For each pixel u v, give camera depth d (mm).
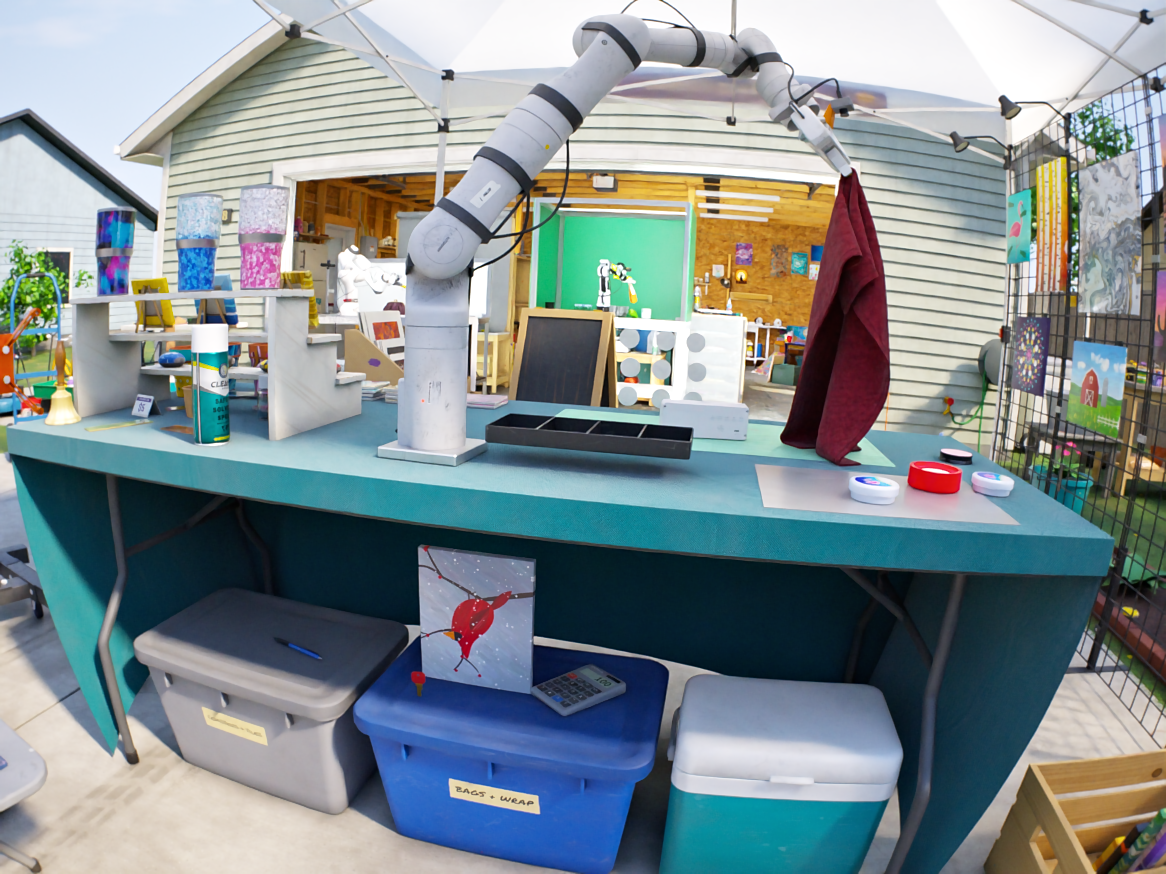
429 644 1223
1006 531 750
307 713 1091
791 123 1141
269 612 1428
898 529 770
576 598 1661
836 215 1059
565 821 1066
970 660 1049
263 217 1031
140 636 1218
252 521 1829
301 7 1973
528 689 1203
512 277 7688
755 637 1590
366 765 1303
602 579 1644
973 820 837
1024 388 2434
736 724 1050
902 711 1224
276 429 1072
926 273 4991
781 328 12871
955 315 5000
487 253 7678
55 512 1176
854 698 1115
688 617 1615
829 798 955
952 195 4826
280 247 1074
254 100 5834
